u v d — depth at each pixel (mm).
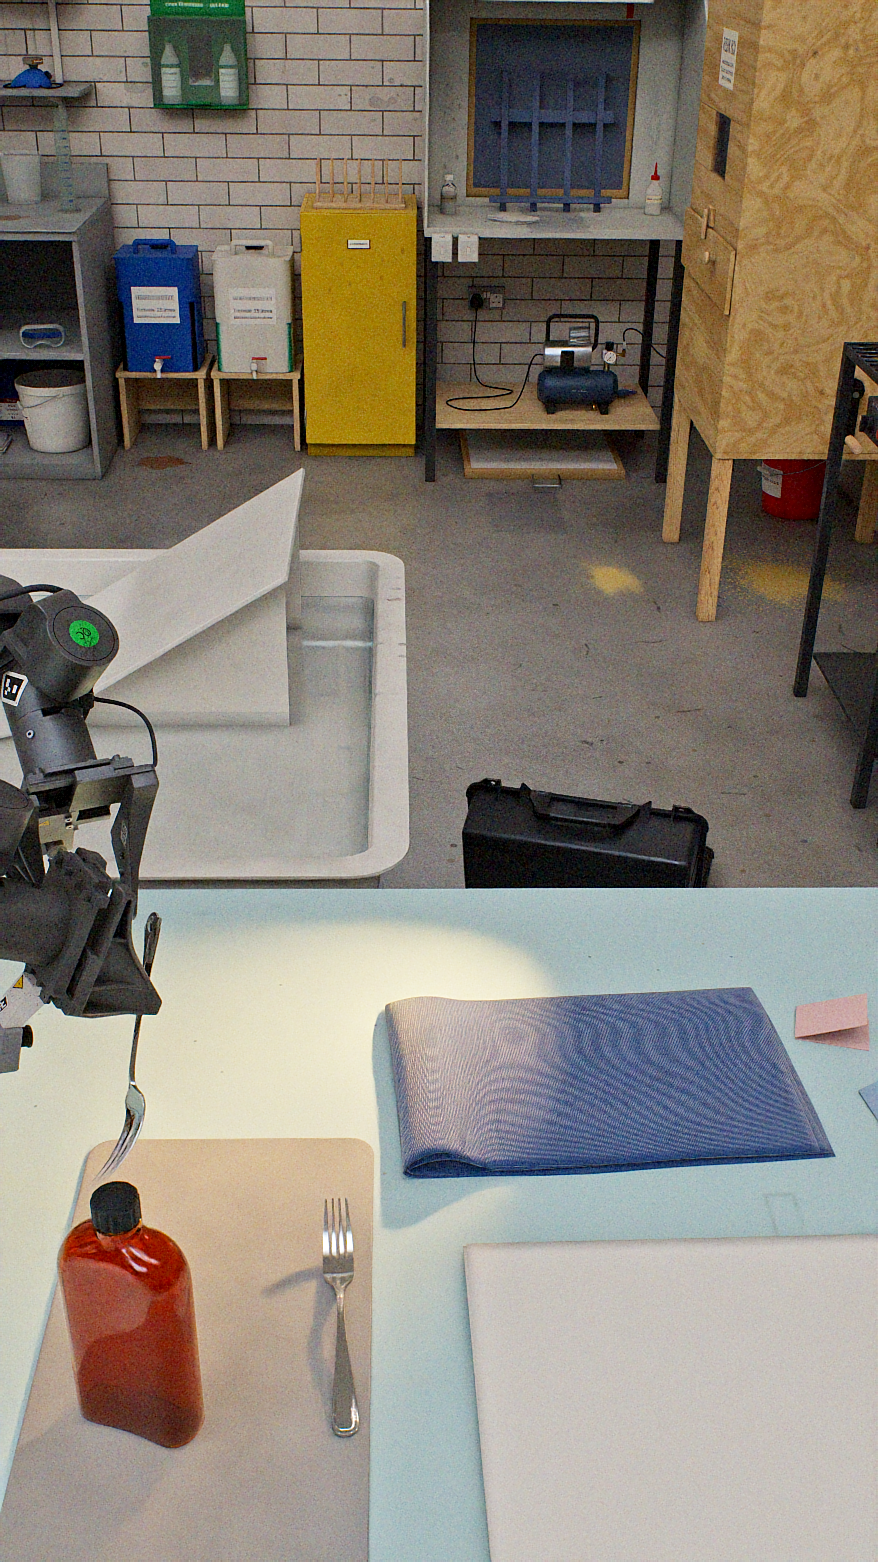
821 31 3749
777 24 3739
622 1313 1165
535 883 2907
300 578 2463
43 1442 1068
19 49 5513
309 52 5545
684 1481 1040
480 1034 1453
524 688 4124
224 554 2282
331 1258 1218
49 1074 1408
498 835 2847
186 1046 1445
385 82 5601
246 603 2050
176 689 2172
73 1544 1001
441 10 5248
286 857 1738
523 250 5911
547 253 5919
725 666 4266
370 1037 1461
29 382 5703
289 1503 1030
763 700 4083
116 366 5883
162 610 2228
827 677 3904
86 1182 1287
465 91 5377
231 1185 1286
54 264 5861
